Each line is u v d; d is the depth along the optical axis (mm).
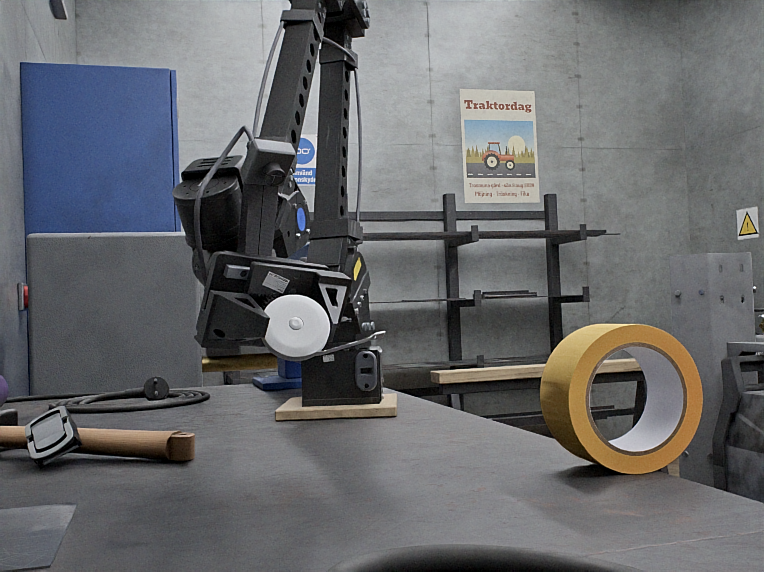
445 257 4913
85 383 1770
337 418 971
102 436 743
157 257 1821
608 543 434
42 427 737
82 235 1781
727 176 5028
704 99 5214
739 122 4911
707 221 5221
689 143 5372
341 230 999
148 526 507
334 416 970
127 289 1801
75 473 692
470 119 4998
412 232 4465
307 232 827
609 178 5248
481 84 5028
